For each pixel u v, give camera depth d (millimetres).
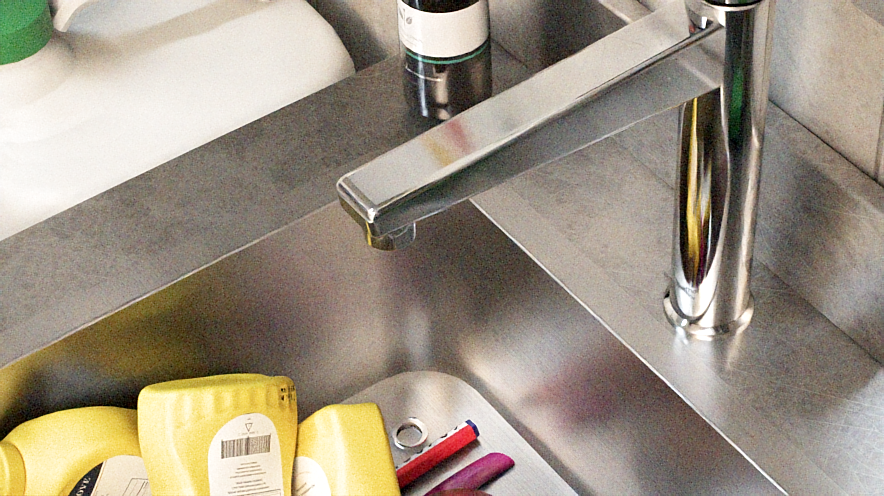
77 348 1056
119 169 1238
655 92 873
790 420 981
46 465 1022
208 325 1111
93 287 1071
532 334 1121
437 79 1136
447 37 1113
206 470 1025
